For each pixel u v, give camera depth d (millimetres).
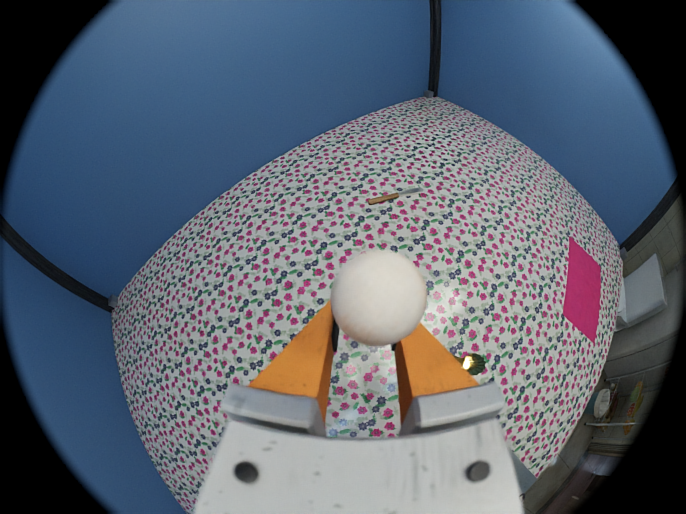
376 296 60
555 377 271
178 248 590
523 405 269
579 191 488
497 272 424
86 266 369
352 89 663
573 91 249
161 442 289
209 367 405
